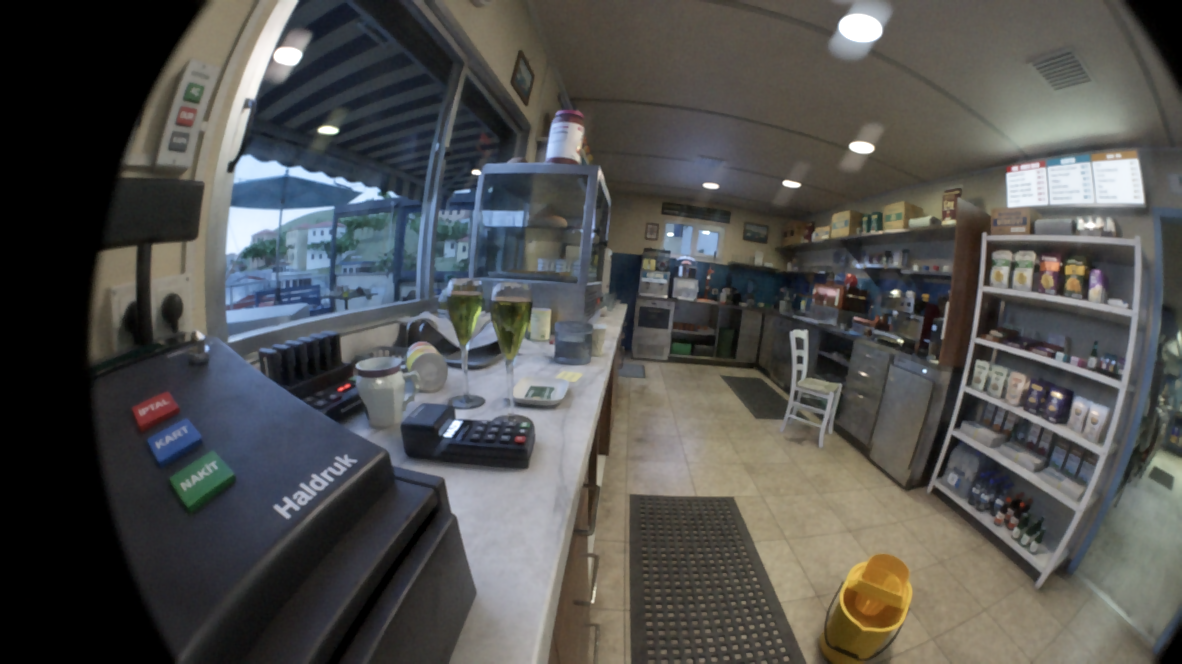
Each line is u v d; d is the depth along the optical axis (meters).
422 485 0.170
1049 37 0.354
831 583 1.234
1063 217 1.102
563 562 0.282
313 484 0.103
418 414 0.370
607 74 1.735
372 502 0.137
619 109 2.251
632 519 1.636
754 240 5.371
